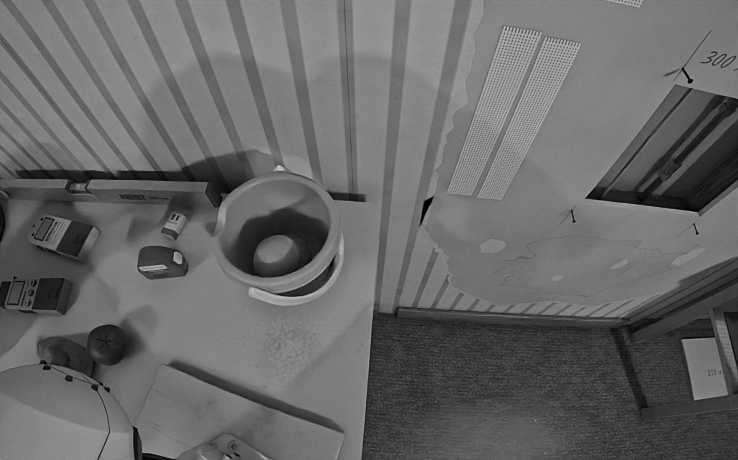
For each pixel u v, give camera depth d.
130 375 0.526
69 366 0.502
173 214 0.644
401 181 0.669
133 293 0.590
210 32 0.421
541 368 1.288
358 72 0.467
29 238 0.611
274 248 0.491
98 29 0.409
